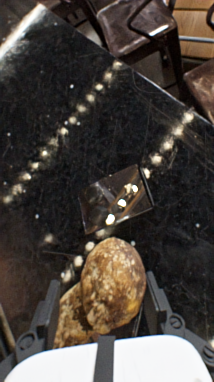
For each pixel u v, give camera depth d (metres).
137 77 0.411
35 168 0.420
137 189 0.301
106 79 0.435
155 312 0.134
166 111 0.368
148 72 1.662
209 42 1.300
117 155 0.371
